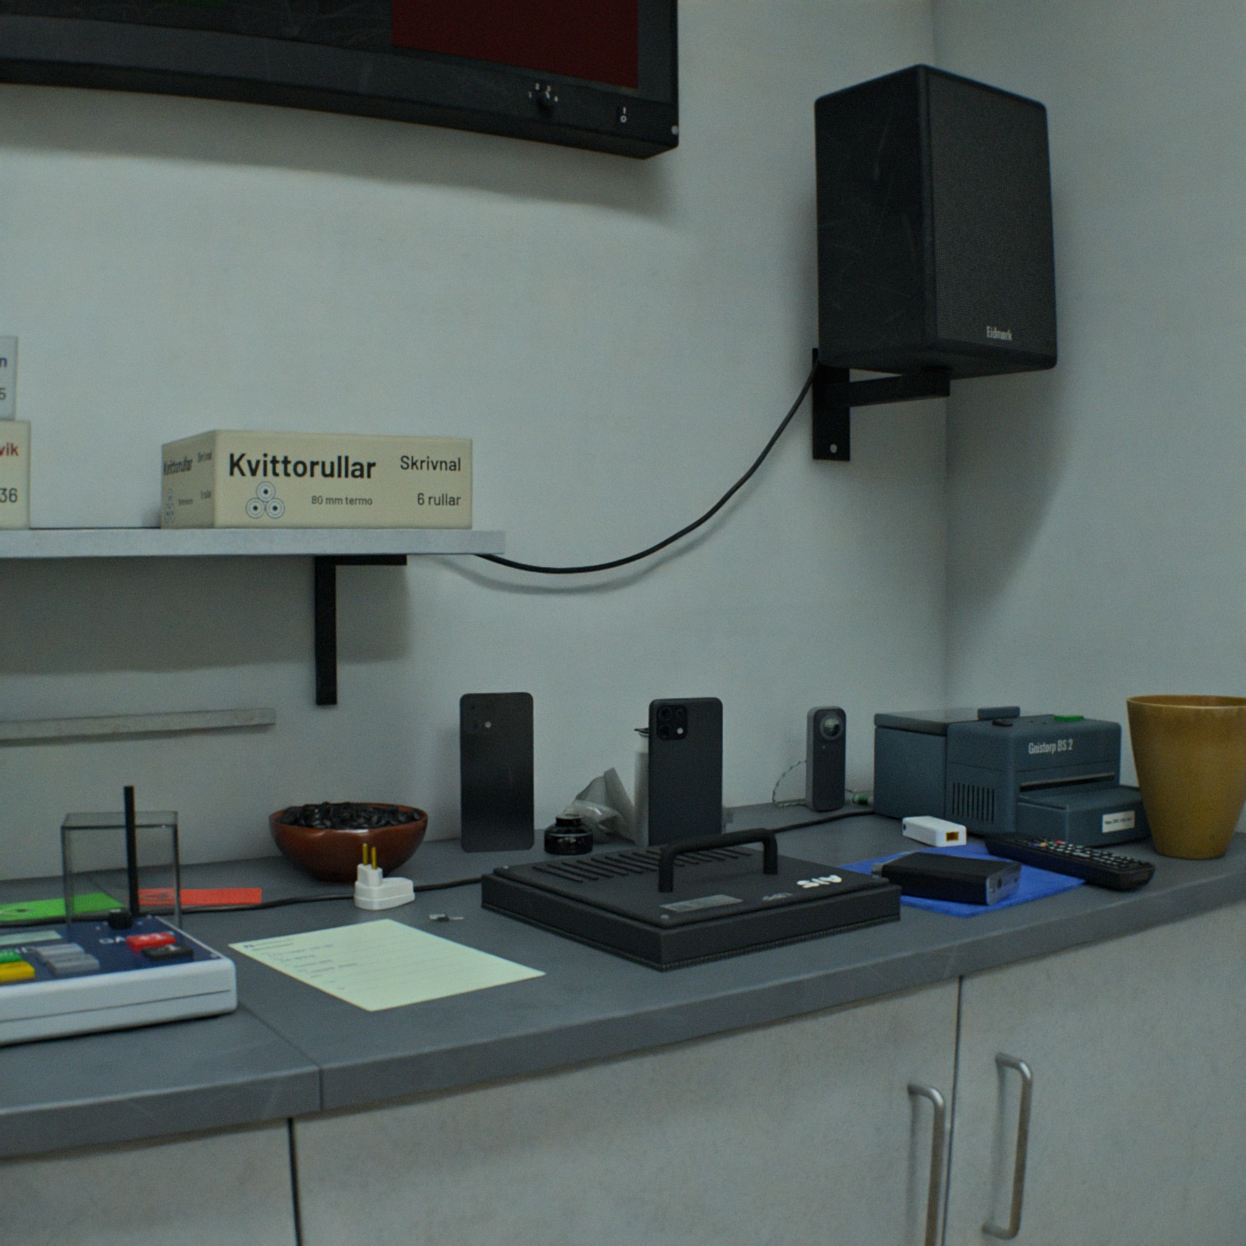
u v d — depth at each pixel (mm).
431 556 1553
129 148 1341
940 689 1980
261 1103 825
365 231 1488
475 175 1554
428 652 1557
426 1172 910
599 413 1658
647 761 1475
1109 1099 1301
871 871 1298
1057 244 1777
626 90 1564
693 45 1703
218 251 1402
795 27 1789
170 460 1318
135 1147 802
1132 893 1284
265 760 1462
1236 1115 1437
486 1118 933
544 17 1501
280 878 1363
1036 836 1442
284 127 1429
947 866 1272
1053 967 1237
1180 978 1350
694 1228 1034
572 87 1528
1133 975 1305
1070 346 1772
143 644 1386
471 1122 927
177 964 914
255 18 1324
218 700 1432
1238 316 1558
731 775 1789
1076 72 1723
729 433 1761
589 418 1652
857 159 1617
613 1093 987
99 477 1352
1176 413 1643
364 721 1521
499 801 1506
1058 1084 1254
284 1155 855
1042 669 1837
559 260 1618
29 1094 767
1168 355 1647
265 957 1082
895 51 1887
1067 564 1796
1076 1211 1289
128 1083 798
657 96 1587
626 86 1563
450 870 1413
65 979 867
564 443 1635
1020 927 1179
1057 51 1744
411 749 1552
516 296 1591
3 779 1314
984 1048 1194
